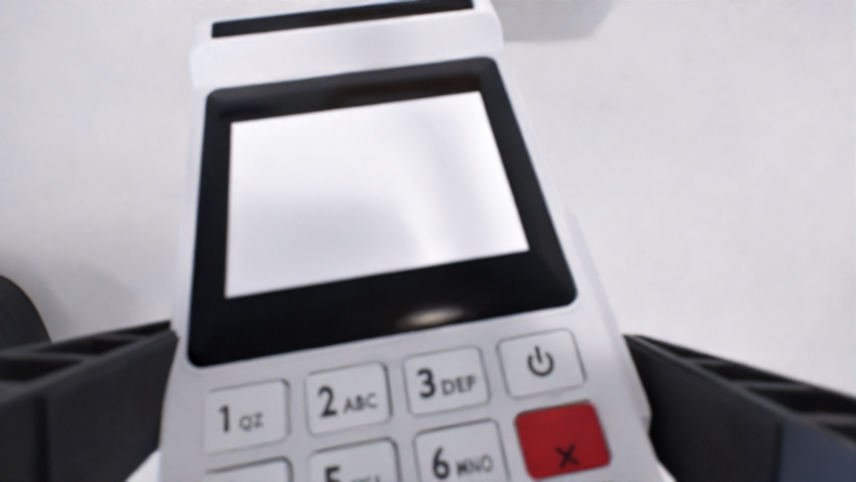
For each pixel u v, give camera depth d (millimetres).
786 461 54
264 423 75
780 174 229
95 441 61
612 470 72
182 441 74
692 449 71
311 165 101
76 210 258
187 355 81
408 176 99
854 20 226
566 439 74
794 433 53
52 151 259
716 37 231
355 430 75
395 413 76
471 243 92
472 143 104
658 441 81
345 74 114
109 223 257
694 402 71
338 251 91
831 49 227
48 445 53
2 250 262
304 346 82
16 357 64
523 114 108
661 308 234
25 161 260
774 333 230
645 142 234
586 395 78
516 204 96
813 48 227
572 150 237
